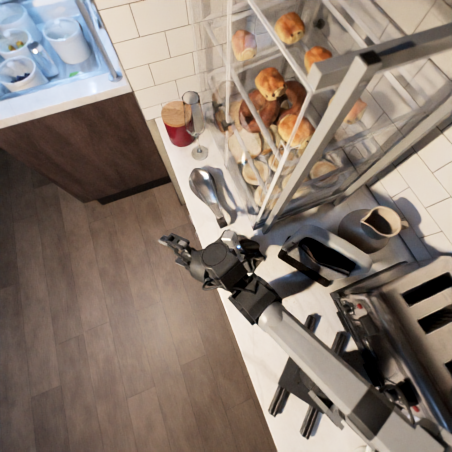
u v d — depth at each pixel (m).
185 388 1.347
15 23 1.074
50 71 1.081
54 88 0.962
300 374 0.597
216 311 1.486
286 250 0.718
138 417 1.300
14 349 1.407
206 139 0.883
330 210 0.790
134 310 1.484
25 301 1.498
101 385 1.349
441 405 0.445
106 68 0.999
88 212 1.704
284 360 0.641
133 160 1.411
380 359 0.562
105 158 1.309
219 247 0.401
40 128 1.006
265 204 0.519
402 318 0.491
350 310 0.608
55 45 1.058
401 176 0.683
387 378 0.562
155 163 1.516
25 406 1.313
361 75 0.218
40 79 1.008
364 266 0.507
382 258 0.737
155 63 0.724
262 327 0.356
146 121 0.911
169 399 1.329
